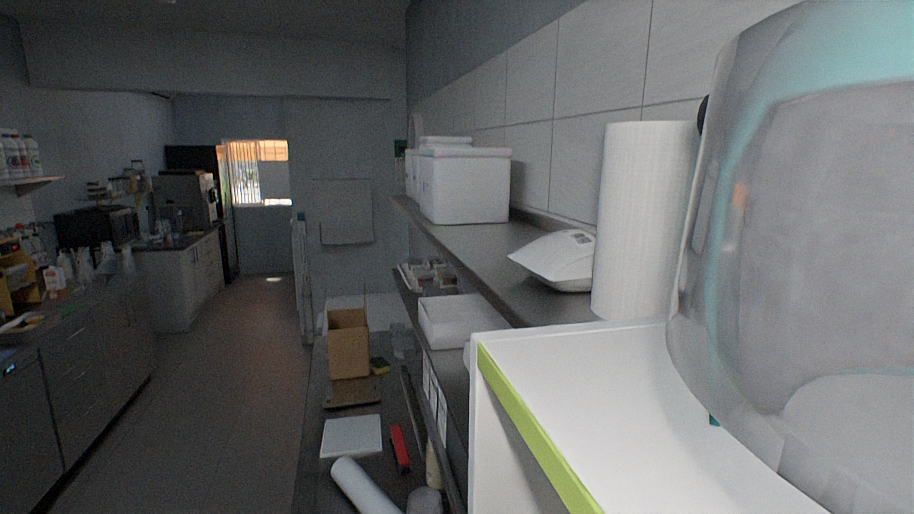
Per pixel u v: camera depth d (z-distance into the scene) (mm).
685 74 588
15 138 2857
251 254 6677
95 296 2869
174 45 3384
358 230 3982
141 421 3070
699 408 237
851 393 253
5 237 2562
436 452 875
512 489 354
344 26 3226
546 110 988
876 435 216
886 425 224
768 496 177
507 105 1214
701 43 560
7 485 1992
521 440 345
